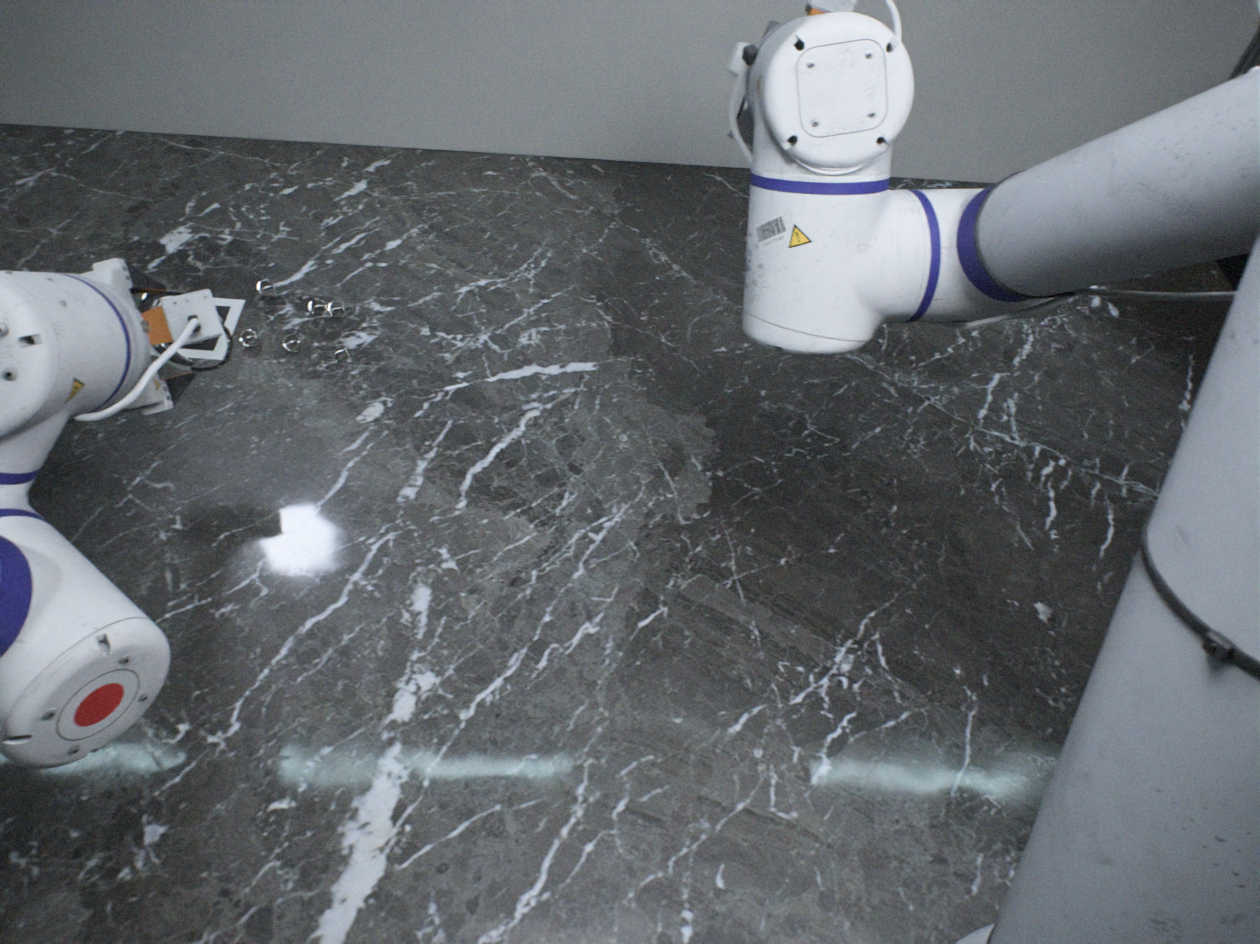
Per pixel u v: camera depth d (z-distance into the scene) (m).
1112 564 1.055
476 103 1.352
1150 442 1.177
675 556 1.006
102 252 1.203
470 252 1.271
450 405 1.104
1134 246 0.558
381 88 1.329
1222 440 0.277
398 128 1.375
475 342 1.170
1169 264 0.561
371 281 1.218
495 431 1.087
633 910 0.788
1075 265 0.614
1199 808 0.303
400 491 1.023
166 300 0.756
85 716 0.570
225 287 1.186
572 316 1.214
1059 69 1.354
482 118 1.369
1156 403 1.220
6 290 0.577
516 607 0.951
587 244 1.304
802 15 1.279
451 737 0.863
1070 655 0.979
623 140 1.405
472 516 1.012
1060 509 1.097
